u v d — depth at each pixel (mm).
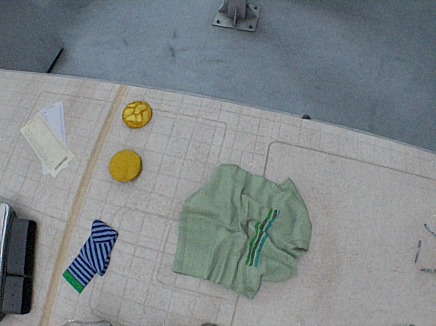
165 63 1766
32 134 699
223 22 1886
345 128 727
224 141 686
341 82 1715
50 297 550
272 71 1738
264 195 623
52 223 613
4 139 696
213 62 1764
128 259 588
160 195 640
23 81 770
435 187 638
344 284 563
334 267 577
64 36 1904
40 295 550
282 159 669
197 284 570
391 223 608
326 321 535
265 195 621
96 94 741
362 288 557
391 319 527
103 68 1765
